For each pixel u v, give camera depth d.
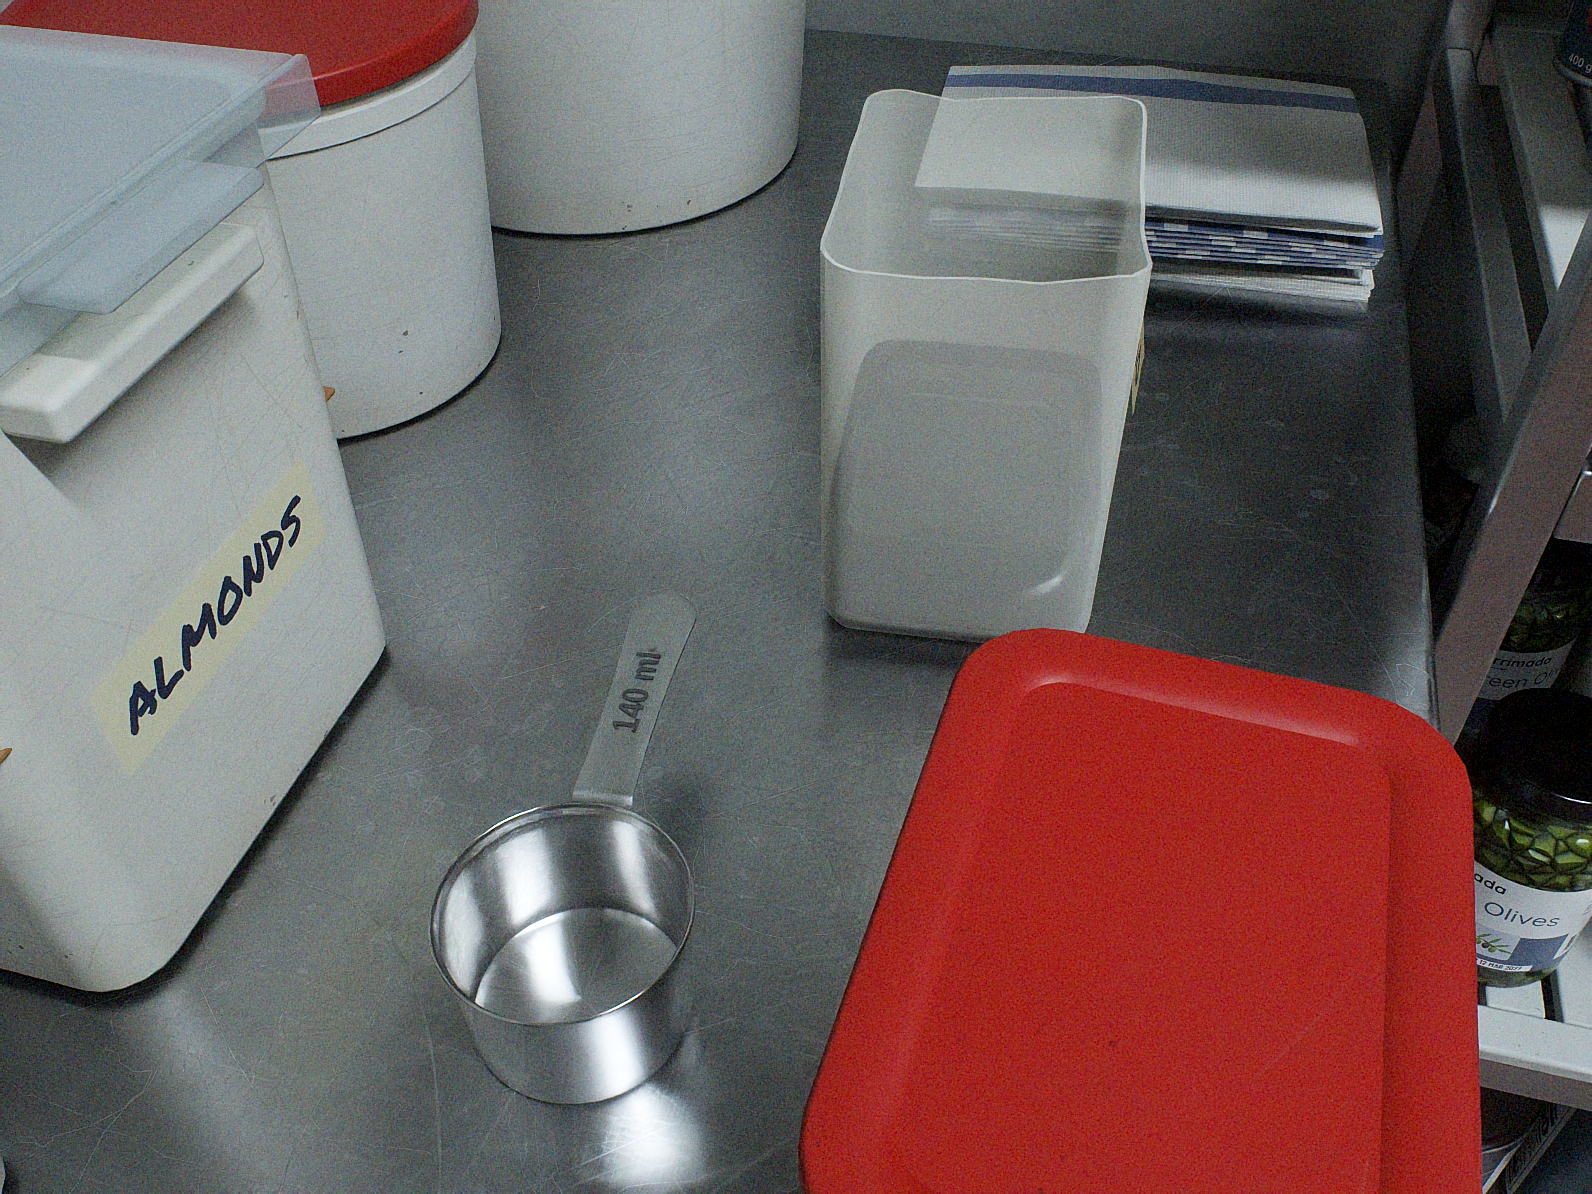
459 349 0.594
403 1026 0.383
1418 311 0.946
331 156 0.501
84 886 0.357
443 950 0.356
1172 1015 0.290
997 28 0.898
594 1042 0.344
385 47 0.494
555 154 0.676
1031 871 0.317
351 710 0.471
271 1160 0.356
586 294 0.668
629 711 0.407
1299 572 0.514
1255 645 0.487
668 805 0.439
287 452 0.403
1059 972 0.298
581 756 0.454
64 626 0.327
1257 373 0.610
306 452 0.413
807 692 0.474
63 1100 0.369
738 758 0.453
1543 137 0.687
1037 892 0.313
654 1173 0.352
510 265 0.690
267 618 0.409
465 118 0.549
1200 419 0.586
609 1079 0.359
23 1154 0.358
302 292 0.531
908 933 0.302
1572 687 0.868
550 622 0.501
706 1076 0.371
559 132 0.667
